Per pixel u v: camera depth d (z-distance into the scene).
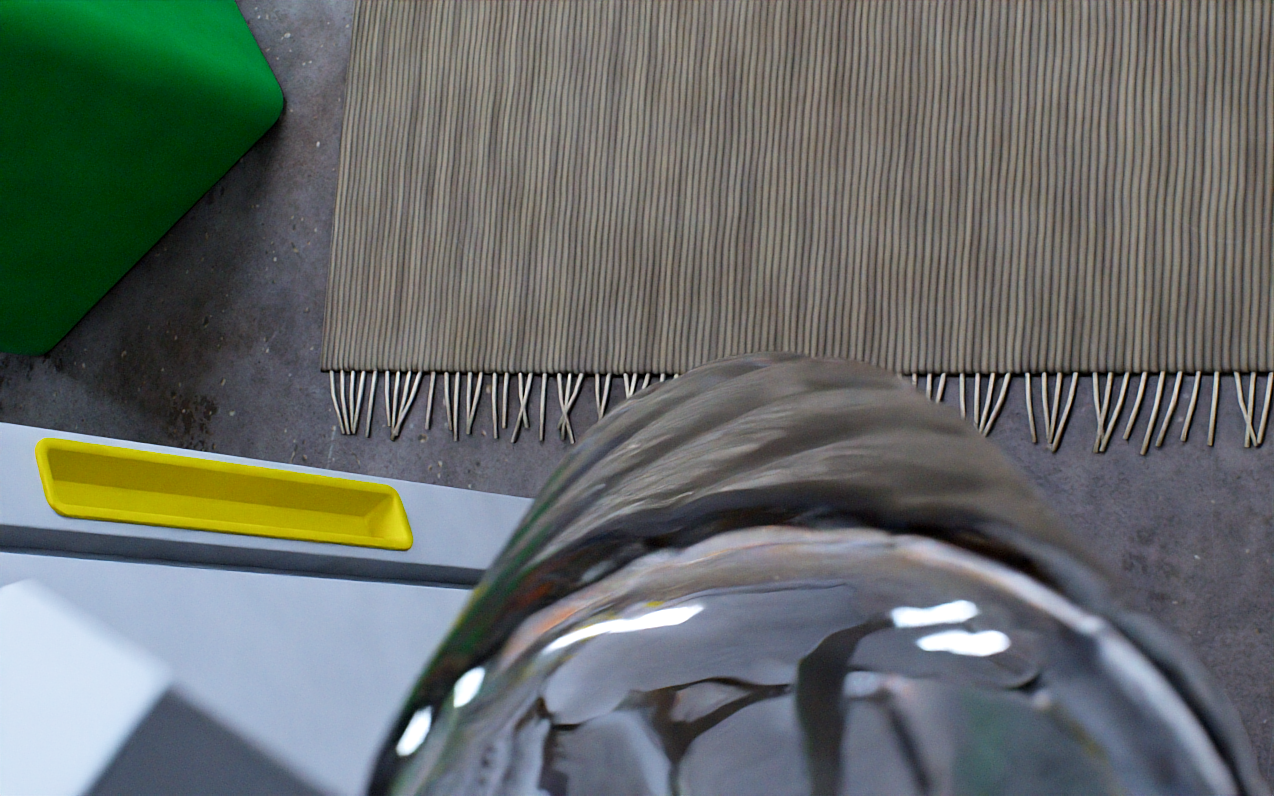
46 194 1.592
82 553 0.762
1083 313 1.298
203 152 1.652
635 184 1.483
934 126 1.367
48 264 1.669
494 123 1.555
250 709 0.773
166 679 0.744
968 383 1.339
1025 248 1.324
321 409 1.615
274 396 1.642
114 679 0.055
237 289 1.676
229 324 1.676
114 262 1.714
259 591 0.808
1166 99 1.287
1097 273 1.297
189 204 1.701
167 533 0.780
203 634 0.771
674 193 1.465
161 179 1.653
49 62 1.467
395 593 0.880
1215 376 1.252
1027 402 1.312
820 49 1.418
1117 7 1.310
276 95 1.661
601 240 1.492
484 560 0.947
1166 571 1.257
